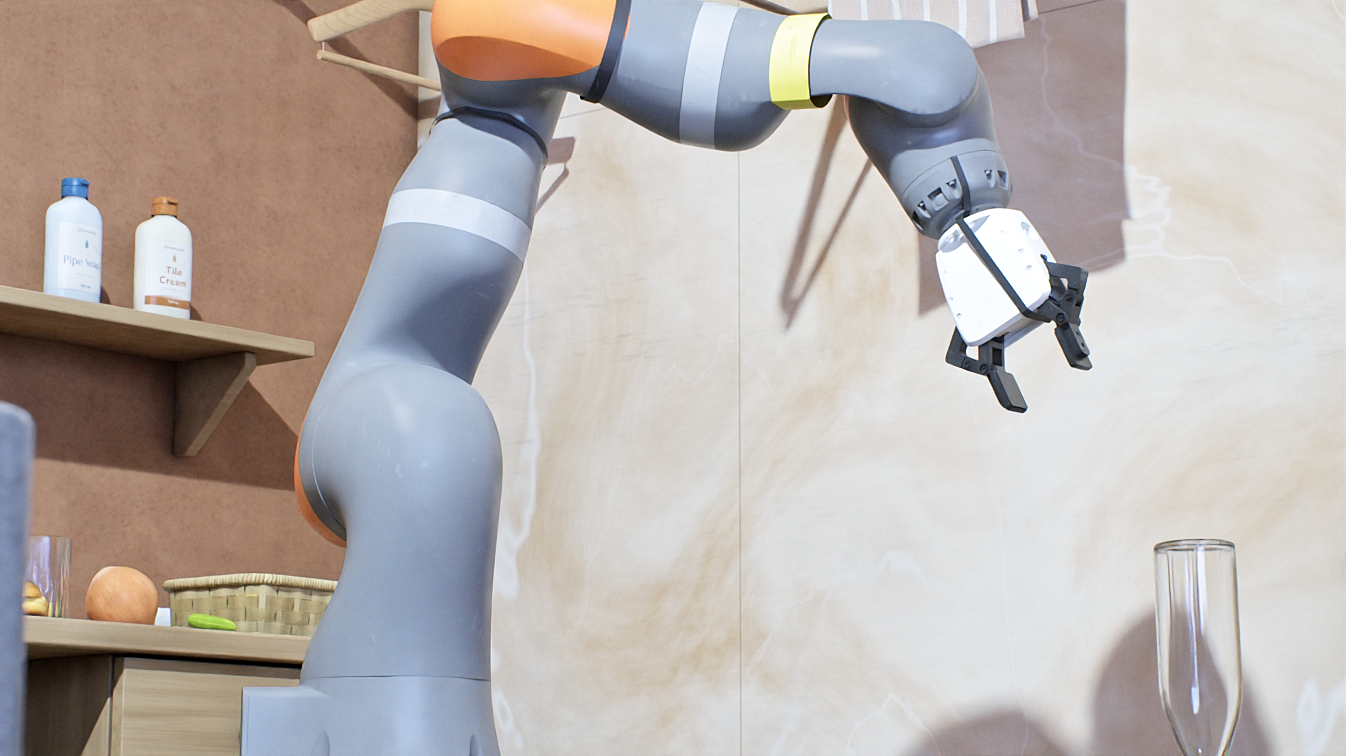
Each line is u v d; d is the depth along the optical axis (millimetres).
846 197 3678
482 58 2744
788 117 3754
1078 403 3421
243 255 3912
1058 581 3408
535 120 2825
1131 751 3319
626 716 3803
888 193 3636
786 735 3633
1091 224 3440
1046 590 3417
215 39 3915
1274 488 3245
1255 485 3261
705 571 3749
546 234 4002
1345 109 3248
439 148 2757
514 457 3989
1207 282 3331
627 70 2742
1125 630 3343
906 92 2690
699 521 3765
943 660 3497
